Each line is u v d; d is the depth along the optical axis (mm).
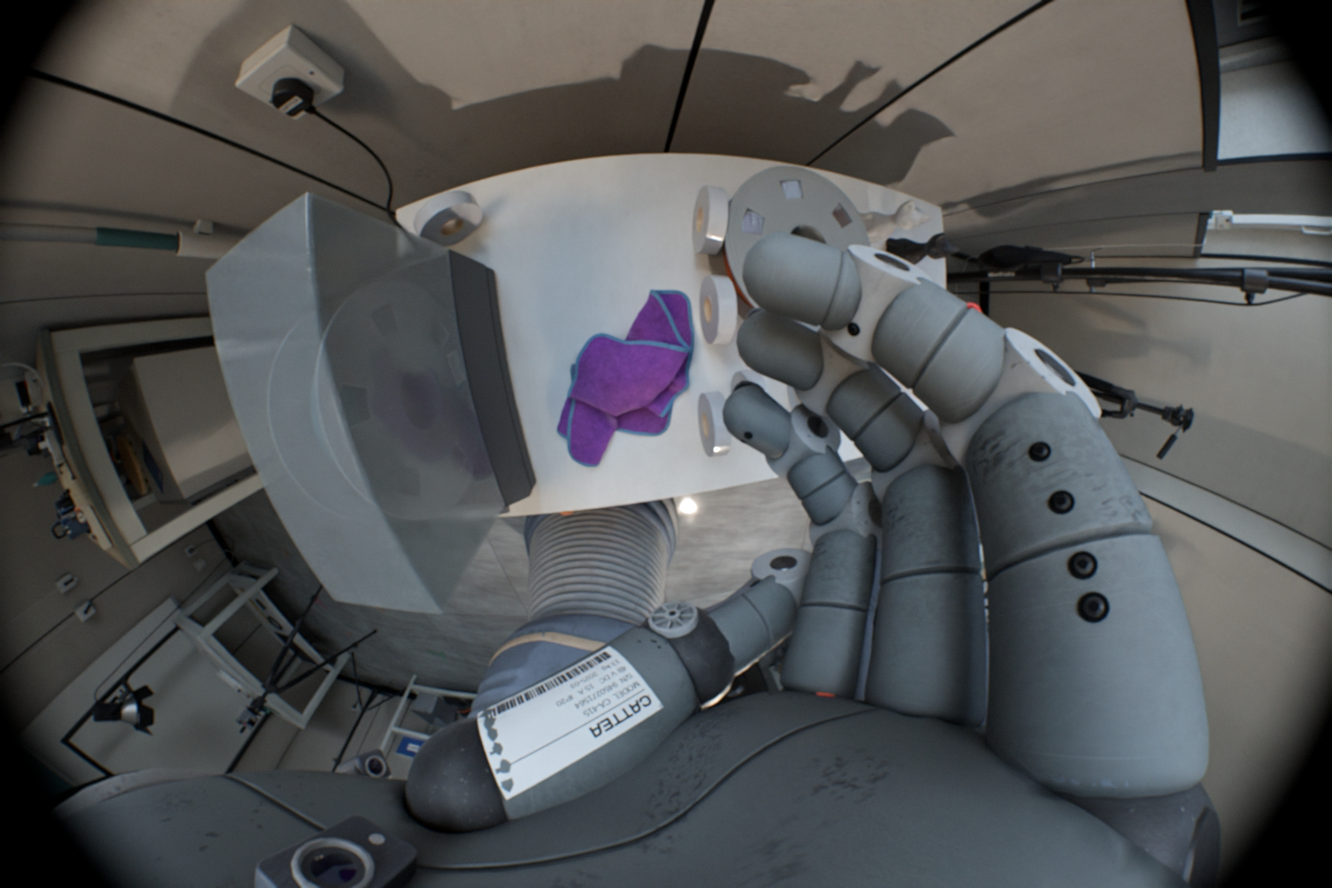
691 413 374
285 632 903
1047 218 366
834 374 84
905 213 233
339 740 844
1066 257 263
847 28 136
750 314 103
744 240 257
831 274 57
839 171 492
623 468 385
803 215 253
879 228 280
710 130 384
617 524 780
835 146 395
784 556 115
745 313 341
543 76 216
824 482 95
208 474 291
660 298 304
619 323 329
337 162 201
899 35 121
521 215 271
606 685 57
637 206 288
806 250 58
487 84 201
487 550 1108
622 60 213
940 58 127
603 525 766
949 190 444
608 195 279
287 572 987
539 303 308
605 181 273
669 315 314
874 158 407
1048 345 743
